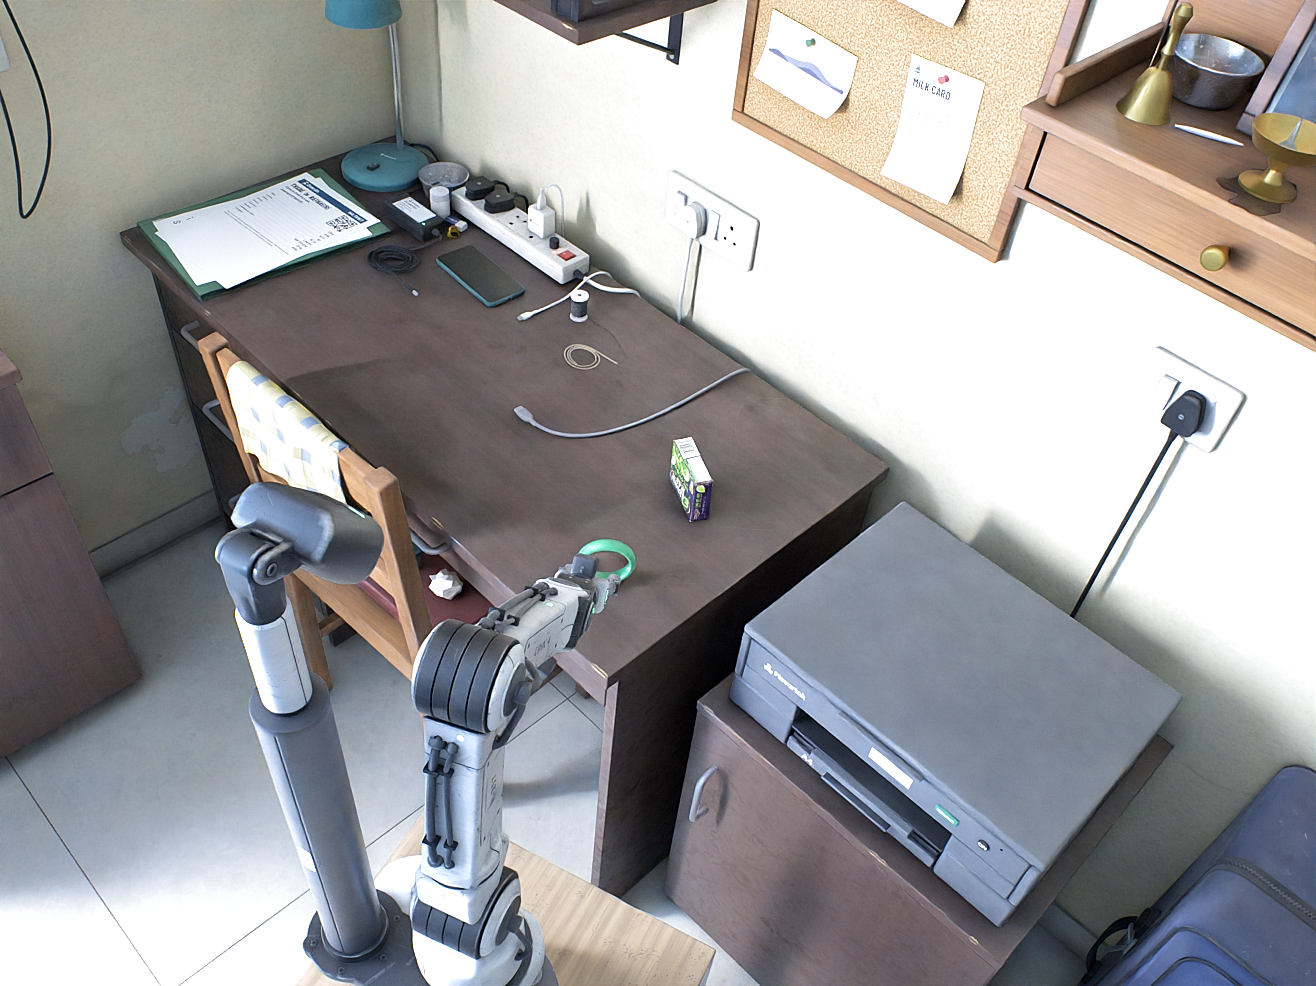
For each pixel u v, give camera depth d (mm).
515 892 945
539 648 870
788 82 1427
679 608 1385
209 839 1900
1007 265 1350
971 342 1446
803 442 1617
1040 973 1872
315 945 1010
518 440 1565
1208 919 1167
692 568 1432
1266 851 1226
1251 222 886
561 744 2096
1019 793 1212
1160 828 1621
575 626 968
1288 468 1216
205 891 1837
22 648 1785
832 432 1638
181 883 1842
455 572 1765
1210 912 1173
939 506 1631
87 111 1715
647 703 1468
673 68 1586
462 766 784
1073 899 1844
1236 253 924
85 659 1898
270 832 1920
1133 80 1040
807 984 1634
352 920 950
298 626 1967
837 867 1402
